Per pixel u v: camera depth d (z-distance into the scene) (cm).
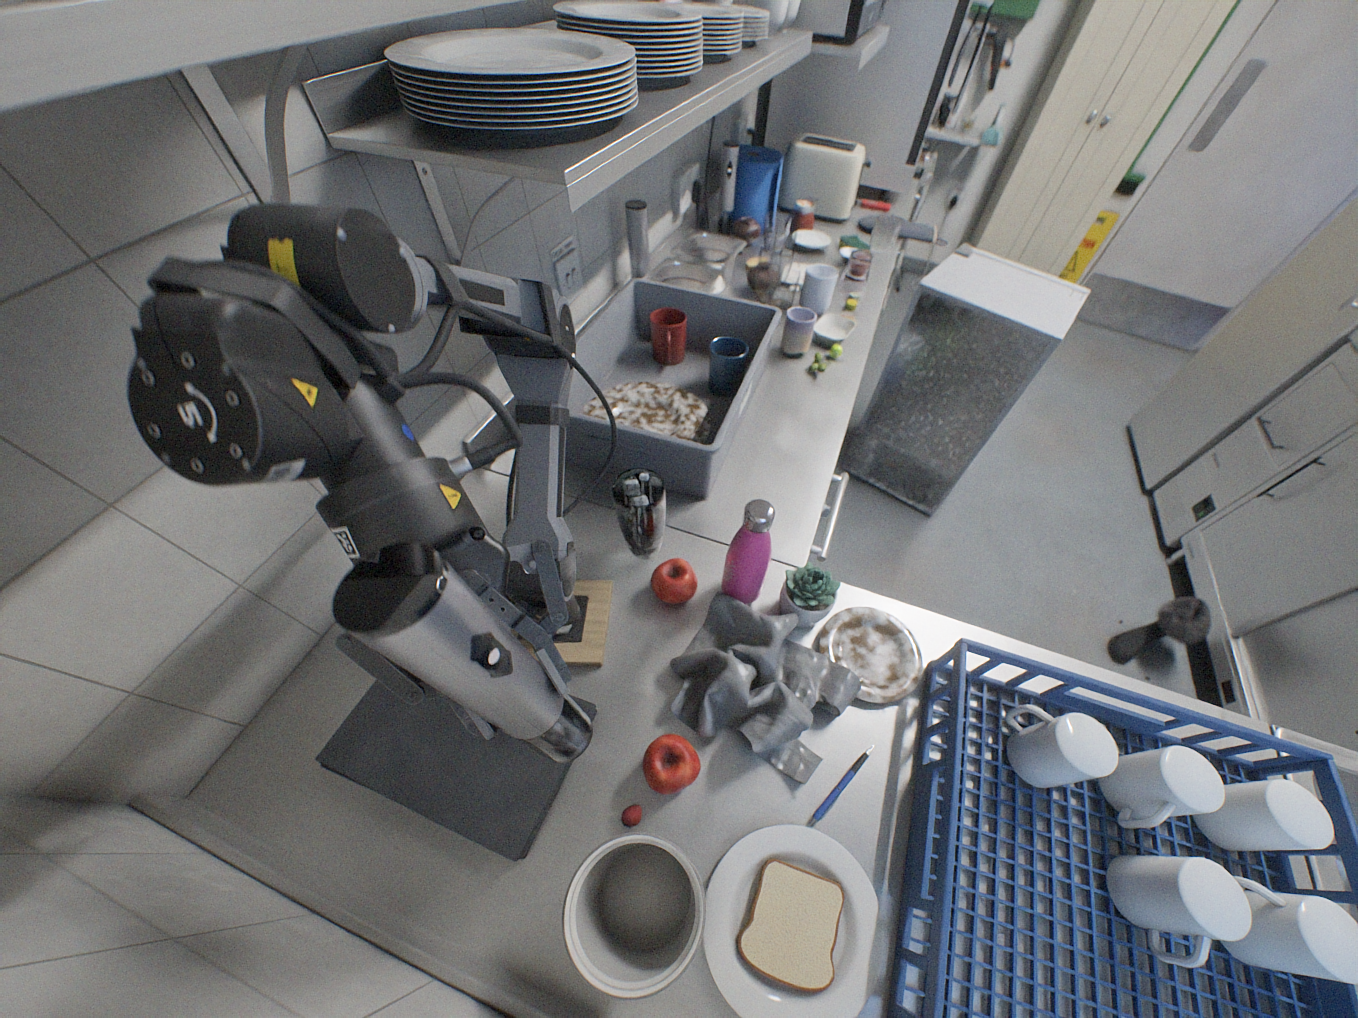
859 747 60.7
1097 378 271.2
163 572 44.5
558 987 46.1
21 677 36.9
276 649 58.9
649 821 54.9
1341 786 50.5
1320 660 126.8
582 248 92.3
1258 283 257.2
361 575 19.0
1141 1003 47.1
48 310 32.2
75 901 29.4
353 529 22.7
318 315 20.3
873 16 106.7
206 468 17.4
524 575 53.0
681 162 118.6
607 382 98.2
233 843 47.0
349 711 59.8
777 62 81.3
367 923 43.4
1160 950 46.9
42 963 23.5
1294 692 130.8
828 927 48.5
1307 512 141.3
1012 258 270.5
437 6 25.5
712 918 48.8
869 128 149.0
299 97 41.7
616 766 58.1
